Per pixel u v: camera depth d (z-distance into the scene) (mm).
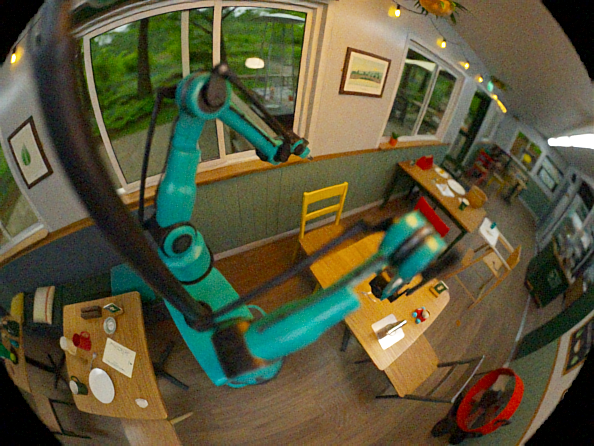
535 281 1509
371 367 1277
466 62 1357
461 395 891
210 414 899
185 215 454
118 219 177
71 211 777
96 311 648
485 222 1556
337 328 1524
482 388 778
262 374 269
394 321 888
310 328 275
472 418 529
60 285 867
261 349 273
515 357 939
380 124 1579
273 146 590
